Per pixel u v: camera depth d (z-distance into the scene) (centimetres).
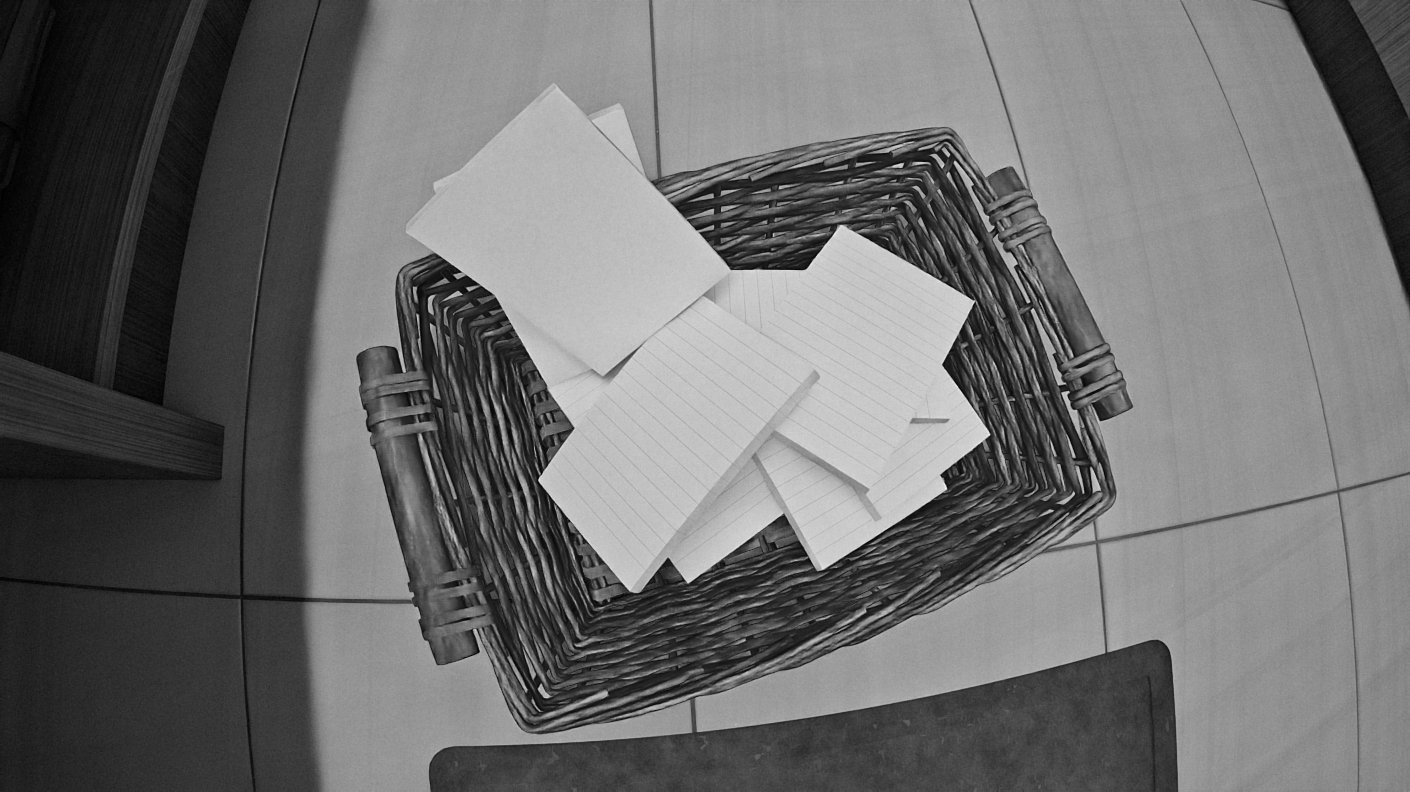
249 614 39.3
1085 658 42.6
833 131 51.7
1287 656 43.3
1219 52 59.9
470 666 39.9
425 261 35.4
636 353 40.5
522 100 50.4
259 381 43.4
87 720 35.7
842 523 38.8
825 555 37.9
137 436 32.6
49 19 35.6
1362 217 56.3
